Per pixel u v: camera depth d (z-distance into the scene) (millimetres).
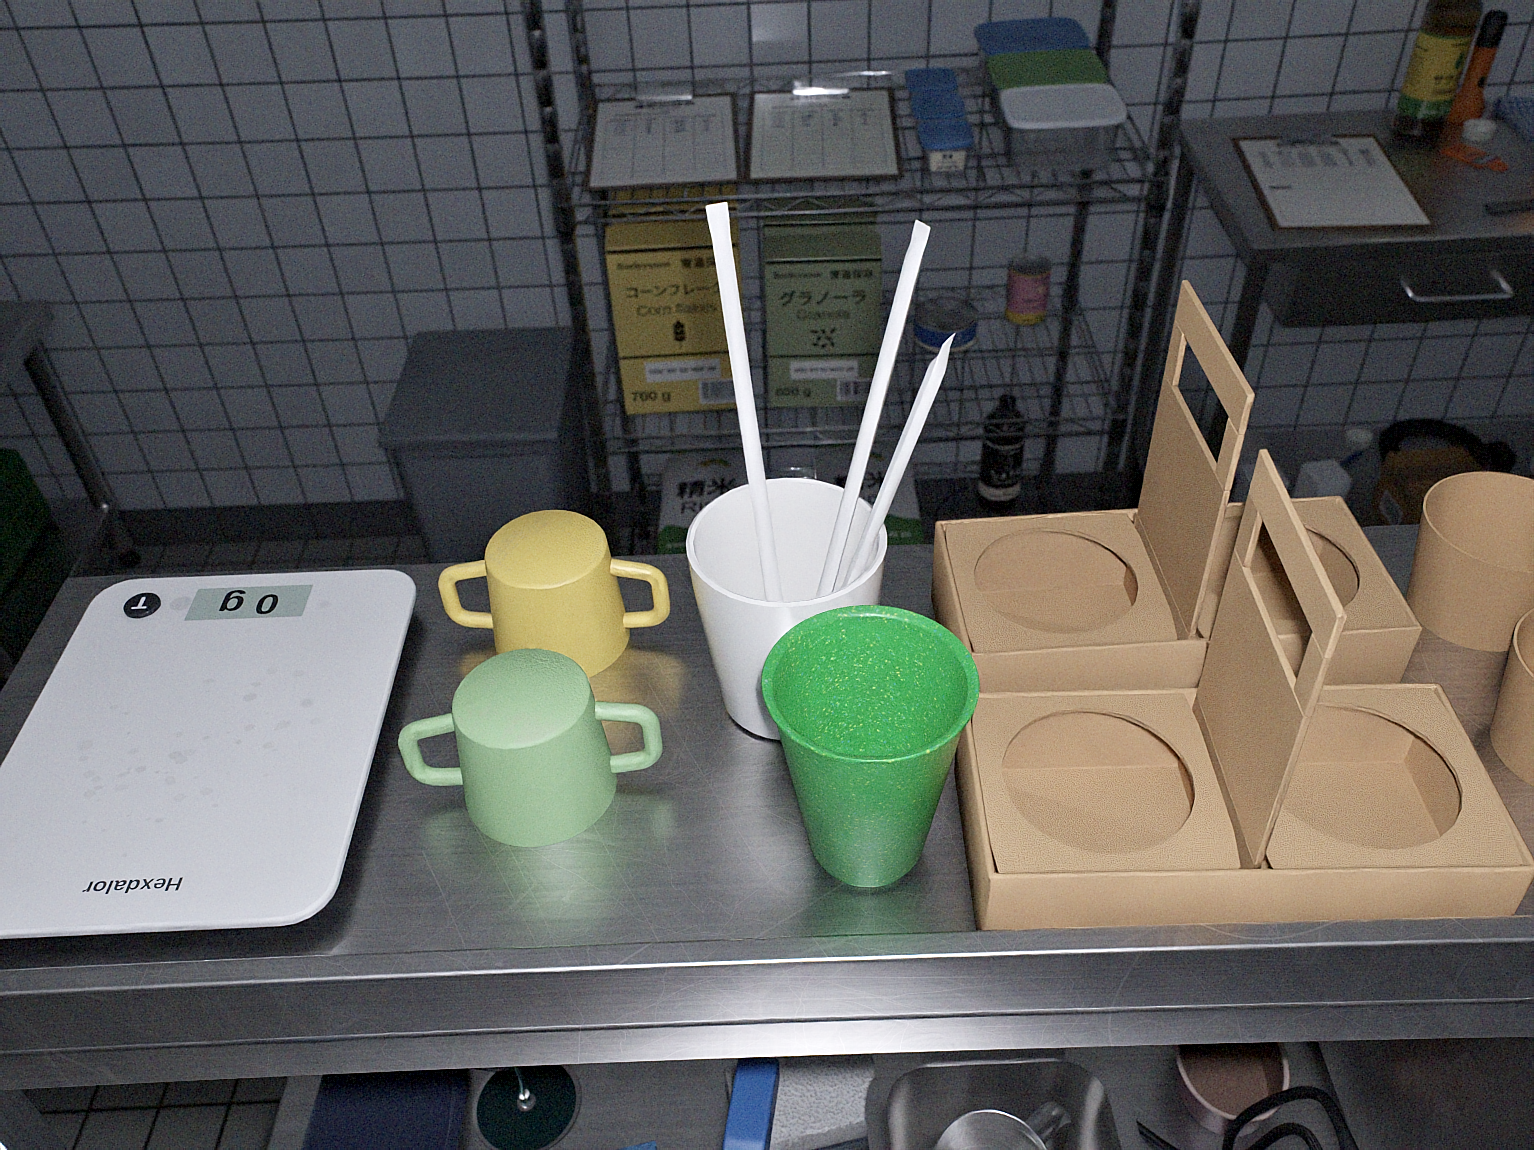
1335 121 2255
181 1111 1921
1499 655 660
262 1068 543
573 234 1922
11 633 2453
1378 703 570
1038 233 2429
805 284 2043
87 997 506
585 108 2215
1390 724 592
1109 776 608
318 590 702
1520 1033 539
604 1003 516
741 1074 768
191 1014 515
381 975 503
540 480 2324
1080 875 510
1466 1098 791
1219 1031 536
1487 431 2675
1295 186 2075
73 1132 1906
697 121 2068
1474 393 2679
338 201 2367
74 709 644
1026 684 614
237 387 2620
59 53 2195
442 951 509
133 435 2692
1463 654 661
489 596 662
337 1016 518
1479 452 2605
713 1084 1016
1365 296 2020
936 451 2749
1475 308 2038
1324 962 504
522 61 2210
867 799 512
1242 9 2177
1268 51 2222
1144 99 2270
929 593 709
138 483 2772
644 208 2092
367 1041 531
